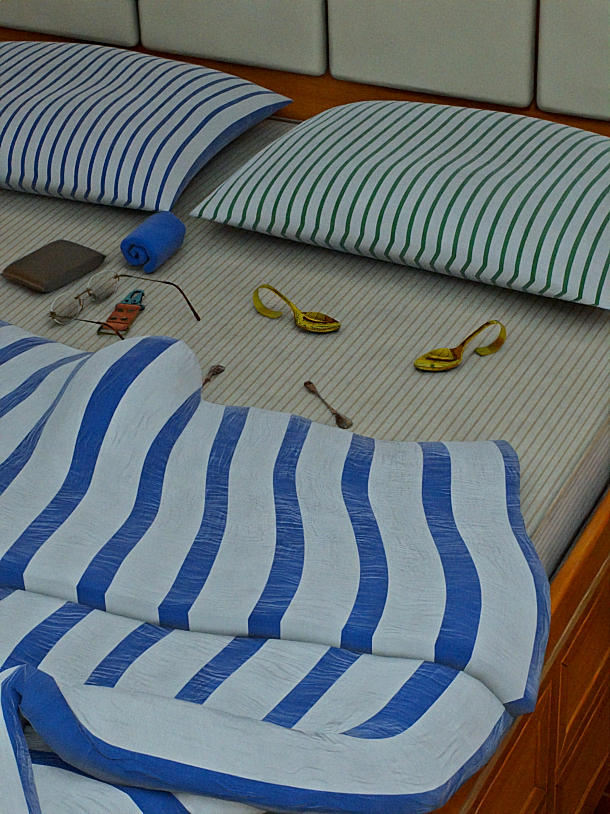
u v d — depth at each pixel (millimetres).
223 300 2393
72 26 2997
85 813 1567
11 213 2634
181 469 1982
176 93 2697
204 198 2652
